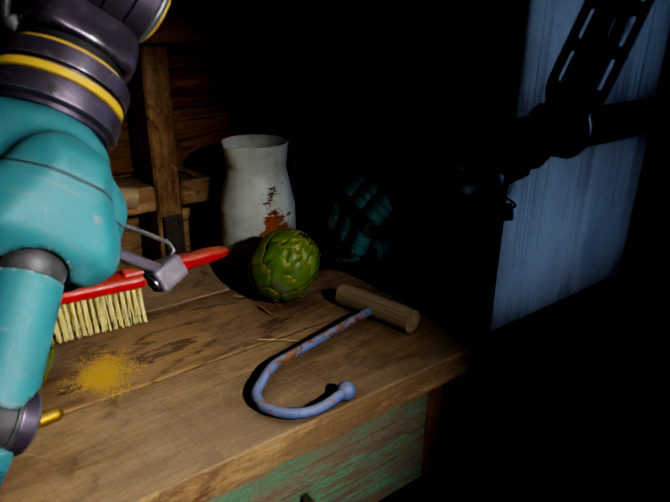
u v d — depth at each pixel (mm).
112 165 1011
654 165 2013
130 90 960
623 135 1832
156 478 551
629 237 2079
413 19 1247
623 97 1788
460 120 1361
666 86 1894
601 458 1142
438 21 1230
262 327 809
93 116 373
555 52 1525
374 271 1479
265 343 776
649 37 1772
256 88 1131
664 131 1980
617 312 2198
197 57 1044
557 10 1478
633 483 1134
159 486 542
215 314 841
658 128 1949
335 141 1126
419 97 1285
